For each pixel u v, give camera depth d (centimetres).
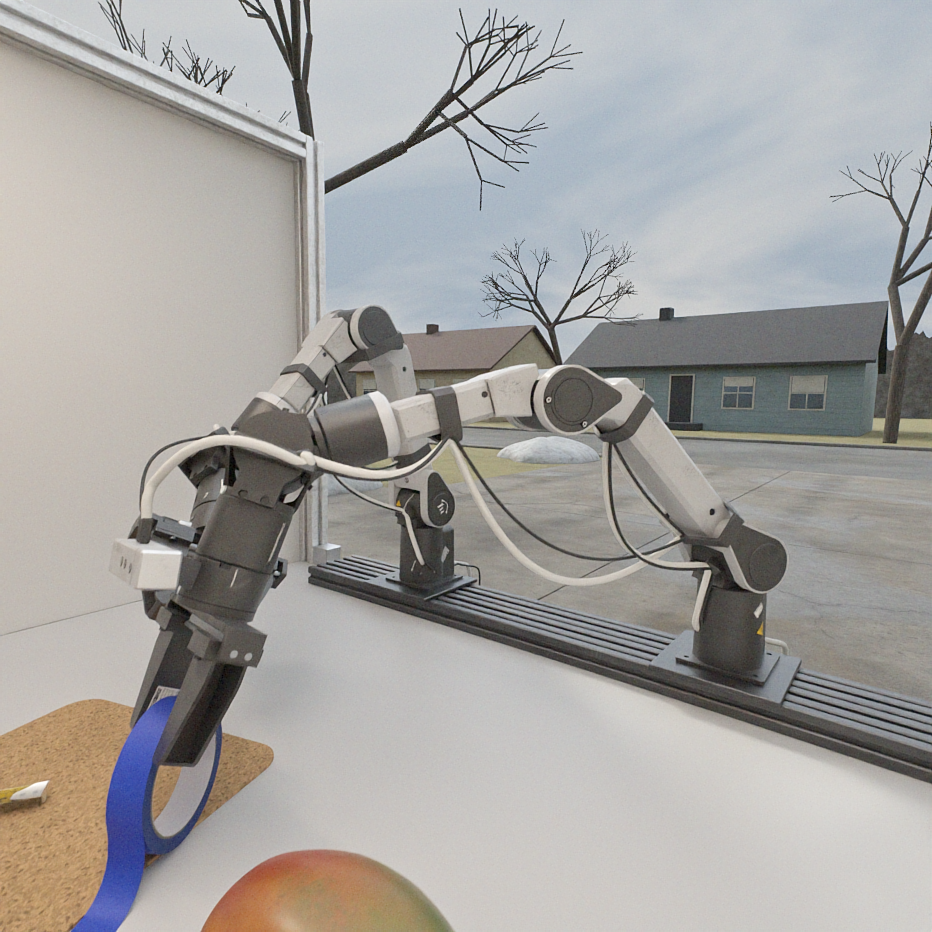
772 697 59.2
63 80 81.7
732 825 46.6
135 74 84.9
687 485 59.7
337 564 104.7
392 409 49.4
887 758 54.3
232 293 102.4
